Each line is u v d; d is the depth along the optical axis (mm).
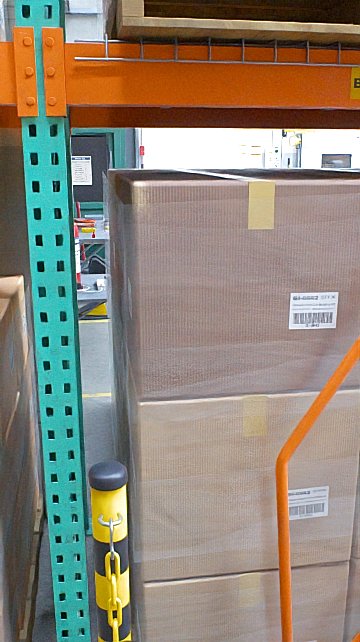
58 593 1389
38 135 1132
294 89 1185
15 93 1107
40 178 1152
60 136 1139
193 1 1300
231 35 1122
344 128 2236
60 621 1410
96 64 1117
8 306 1847
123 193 1443
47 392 1339
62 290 1287
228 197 1162
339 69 1189
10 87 1103
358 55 1188
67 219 1180
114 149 7761
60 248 1192
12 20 2071
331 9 1363
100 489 1018
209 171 1866
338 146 11121
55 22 1087
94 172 4672
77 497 1335
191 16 1442
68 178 2114
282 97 1185
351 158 11211
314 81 1187
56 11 1083
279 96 1184
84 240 4298
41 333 1229
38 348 1236
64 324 1232
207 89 1159
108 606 1029
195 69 1146
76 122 2083
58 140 1140
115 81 1129
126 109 2098
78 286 3531
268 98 1182
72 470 1316
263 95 1179
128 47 1118
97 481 1016
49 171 1152
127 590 1096
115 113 2095
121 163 7857
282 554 1287
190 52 1137
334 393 1208
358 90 1204
